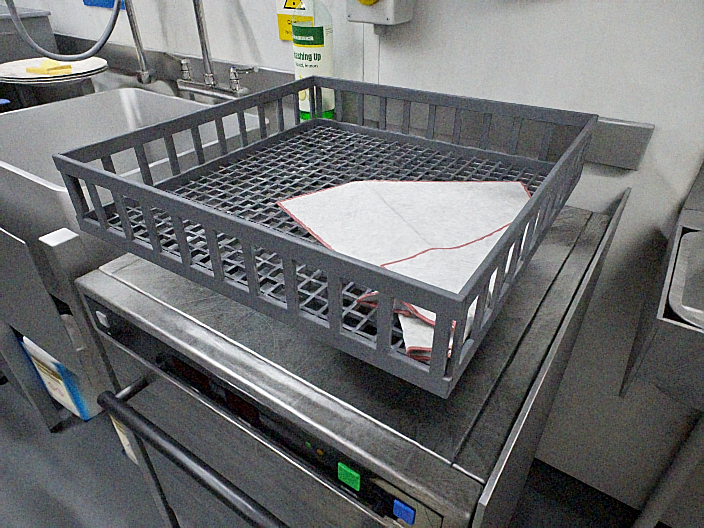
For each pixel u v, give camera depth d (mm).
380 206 595
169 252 532
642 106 714
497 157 756
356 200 625
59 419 1391
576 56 732
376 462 412
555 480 1185
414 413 453
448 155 781
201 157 712
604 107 743
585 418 1047
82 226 583
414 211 609
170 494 911
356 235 557
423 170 734
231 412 540
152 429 595
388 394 473
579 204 834
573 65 740
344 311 443
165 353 571
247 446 570
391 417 450
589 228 752
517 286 624
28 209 800
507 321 565
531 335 545
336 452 440
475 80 836
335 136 874
